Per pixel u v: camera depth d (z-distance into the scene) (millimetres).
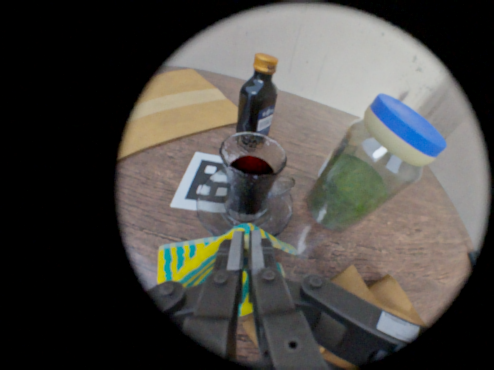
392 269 229
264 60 183
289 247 148
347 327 51
